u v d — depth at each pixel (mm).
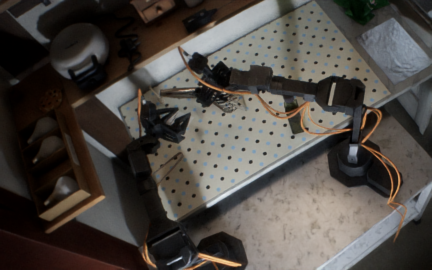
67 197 946
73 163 982
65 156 1021
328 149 1505
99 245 1226
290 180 1479
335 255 1385
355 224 1405
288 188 1469
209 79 1116
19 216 901
